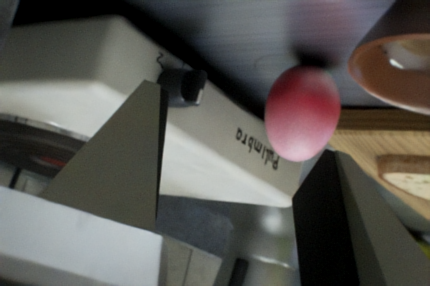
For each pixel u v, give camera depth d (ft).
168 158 1.662
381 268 0.339
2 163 2.394
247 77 1.622
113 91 1.336
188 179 1.827
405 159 1.650
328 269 0.375
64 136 1.643
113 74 1.331
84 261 0.243
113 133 0.340
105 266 0.245
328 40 1.341
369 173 1.875
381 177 1.727
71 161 0.307
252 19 1.336
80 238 0.250
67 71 1.356
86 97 1.355
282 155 1.425
